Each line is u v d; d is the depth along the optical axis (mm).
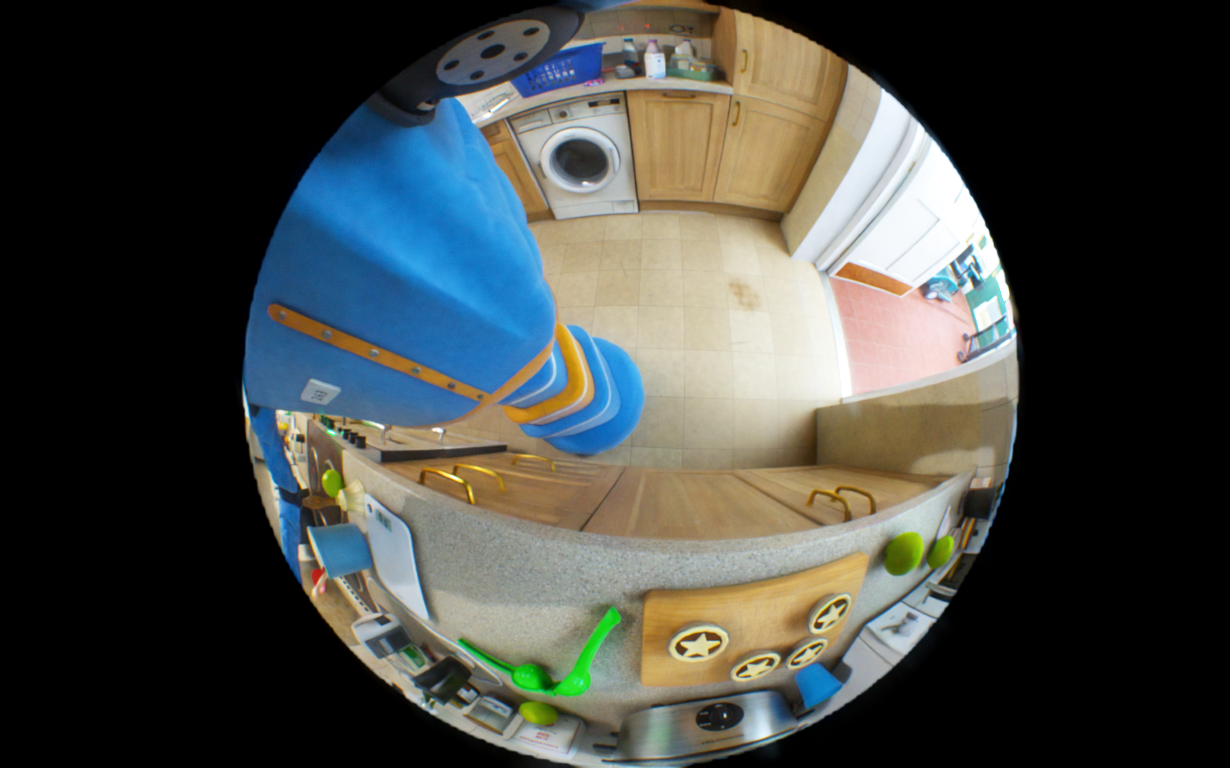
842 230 876
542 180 1099
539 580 216
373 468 276
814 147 623
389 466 405
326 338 82
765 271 1232
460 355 209
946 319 984
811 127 515
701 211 1348
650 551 218
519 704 145
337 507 263
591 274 1333
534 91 545
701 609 178
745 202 1147
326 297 66
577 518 370
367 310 102
